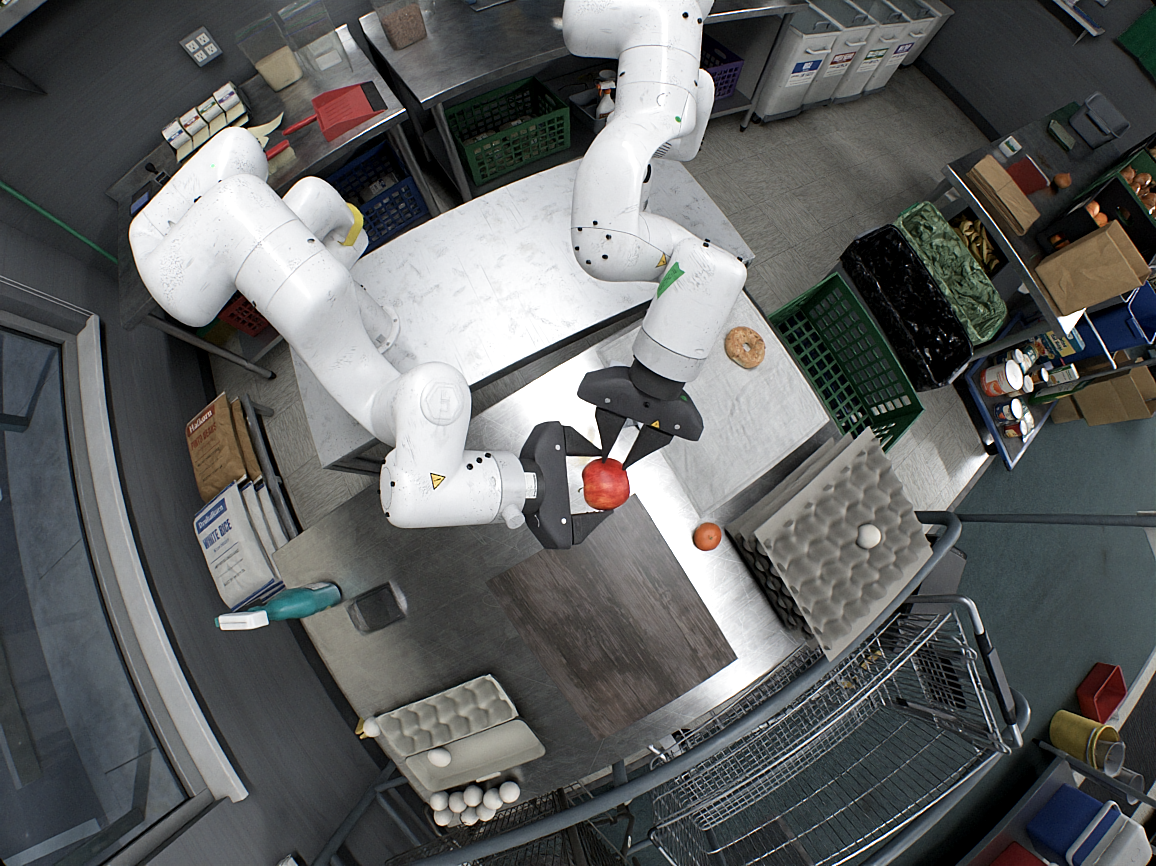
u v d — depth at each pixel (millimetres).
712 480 770
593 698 702
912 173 1971
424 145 1756
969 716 1402
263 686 1114
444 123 1112
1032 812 1102
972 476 1632
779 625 721
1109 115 975
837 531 610
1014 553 1551
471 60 990
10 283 717
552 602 735
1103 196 811
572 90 1743
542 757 679
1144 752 1249
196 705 788
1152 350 1772
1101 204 829
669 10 258
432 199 1429
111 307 1138
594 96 1666
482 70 977
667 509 763
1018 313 1581
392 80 1361
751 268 1810
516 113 1629
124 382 1111
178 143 908
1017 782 1299
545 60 1022
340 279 302
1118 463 1619
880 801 1345
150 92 786
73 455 847
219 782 728
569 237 877
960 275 1095
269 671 1190
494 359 832
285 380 1740
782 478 769
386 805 1132
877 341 975
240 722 923
